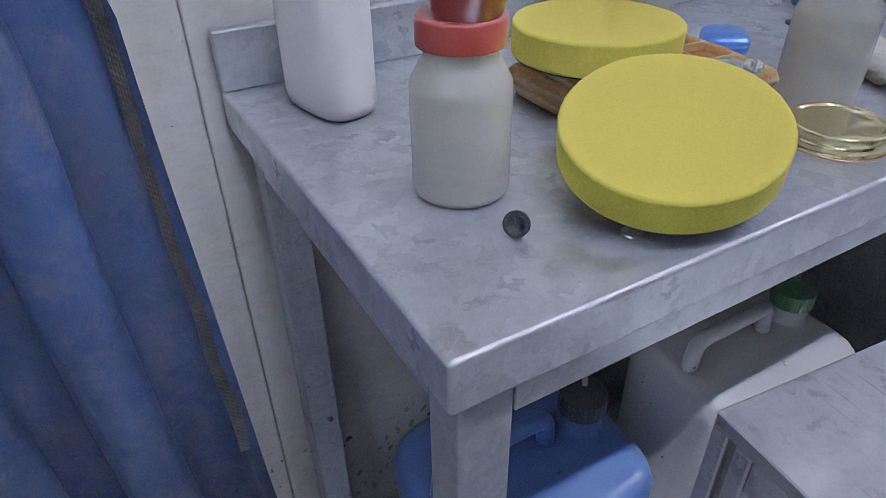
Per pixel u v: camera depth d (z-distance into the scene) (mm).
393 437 1068
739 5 888
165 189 619
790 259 499
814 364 956
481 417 392
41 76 532
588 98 452
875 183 480
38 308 575
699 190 387
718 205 383
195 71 637
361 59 556
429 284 386
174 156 665
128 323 698
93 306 590
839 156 507
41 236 540
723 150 406
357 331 912
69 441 723
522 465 818
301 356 805
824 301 1141
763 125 416
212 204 711
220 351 735
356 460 1048
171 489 744
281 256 720
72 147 575
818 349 981
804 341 996
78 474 748
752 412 512
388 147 539
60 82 543
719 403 905
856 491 453
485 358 342
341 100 564
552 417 825
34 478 663
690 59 466
